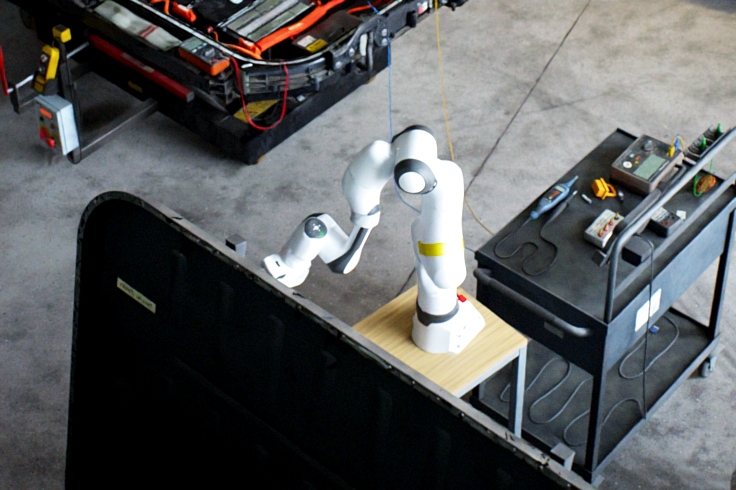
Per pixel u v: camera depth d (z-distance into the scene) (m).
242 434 4.151
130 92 6.795
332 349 3.808
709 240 4.994
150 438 4.459
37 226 6.249
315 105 6.582
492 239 4.867
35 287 5.965
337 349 3.795
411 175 4.052
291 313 3.880
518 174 6.408
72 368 4.515
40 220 6.278
